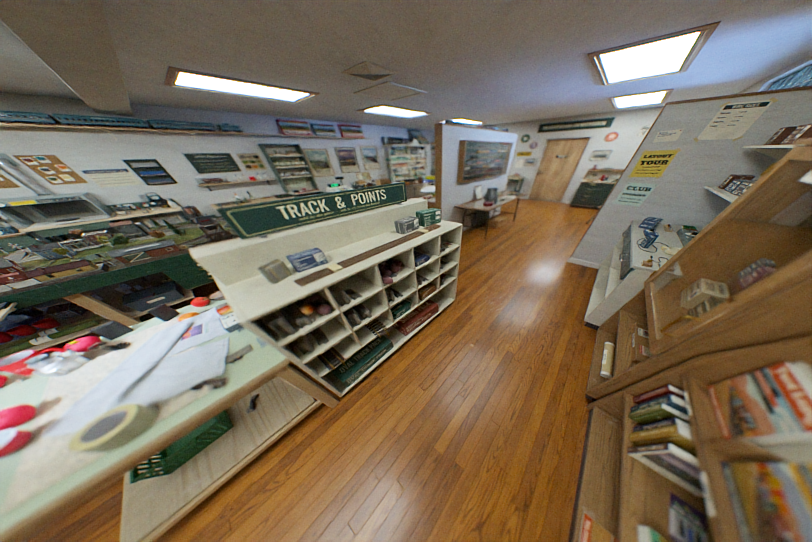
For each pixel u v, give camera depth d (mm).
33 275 1235
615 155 4676
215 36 1315
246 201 3711
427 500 891
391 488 926
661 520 616
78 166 2696
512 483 930
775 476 430
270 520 852
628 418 851
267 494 918
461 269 2653
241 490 931
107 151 2798
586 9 1157
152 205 3147
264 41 1386
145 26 1199
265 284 773
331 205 978
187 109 3123
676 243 1533
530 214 4883
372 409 1215
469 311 1946
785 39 1548
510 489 914
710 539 584
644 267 1236
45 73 1781
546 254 2977
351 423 1154
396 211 1250
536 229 3938
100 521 861
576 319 1821
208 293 2314
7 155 2356
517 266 2687
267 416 1073
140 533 745
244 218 755
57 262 1592
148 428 583
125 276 1481
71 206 2697
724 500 466
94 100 2101
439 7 1109
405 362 1485
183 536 821
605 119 4444
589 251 2535
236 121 3549
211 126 3271
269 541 806
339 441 1083
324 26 1244
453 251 1570
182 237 2040
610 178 4937
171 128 3027
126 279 1491
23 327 1542
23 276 1290
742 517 435
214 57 1584
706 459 528
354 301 940
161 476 878
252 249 776
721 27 1369
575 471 960
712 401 645
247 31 1272
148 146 3017
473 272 2579
